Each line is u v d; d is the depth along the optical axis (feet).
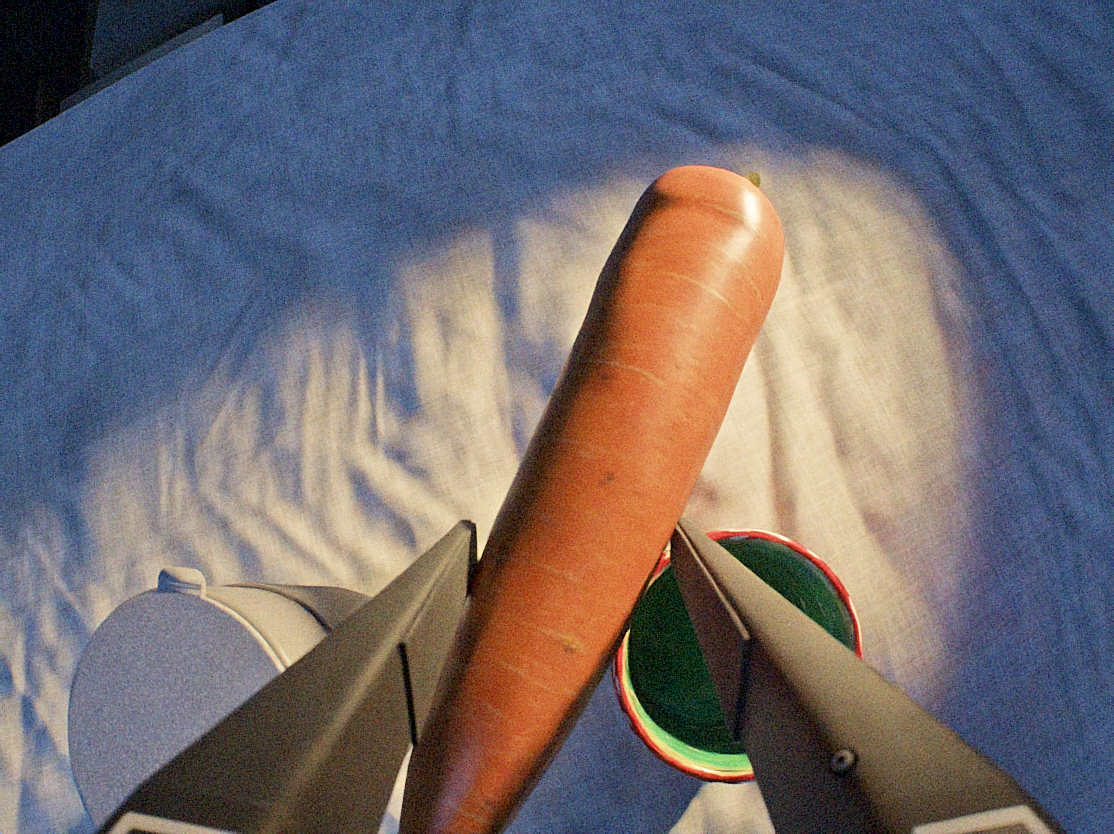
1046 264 0.987
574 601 0.422
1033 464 0.881
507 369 0.994
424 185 1.117
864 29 1.190
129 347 1.068
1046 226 1.012
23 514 0.981
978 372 0.935
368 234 1.093
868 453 0.911
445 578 0.381
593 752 0.814
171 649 0.454
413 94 1.194
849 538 0.876
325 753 0.189
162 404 1.024
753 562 0.743
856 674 0.227
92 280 1.129
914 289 0.988
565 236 1.060
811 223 1.038
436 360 1.007
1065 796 0.719
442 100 1.182
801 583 0.661
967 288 0.982
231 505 0.958
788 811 0.207
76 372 1.064
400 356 1.014
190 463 0.986
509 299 1.031
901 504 0.884
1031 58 1.153
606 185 1.087
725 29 1.201
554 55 1.200
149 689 0.444
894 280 0.995
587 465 0.462
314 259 1.087
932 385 0.935
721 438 0.936
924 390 0.934
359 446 0.973
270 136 1.196
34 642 0.904
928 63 1.152
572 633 0.414
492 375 0.992
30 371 1.077
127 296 1.105
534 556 0.442
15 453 1.022
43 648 0.900
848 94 1.128
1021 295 0.971
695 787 0.787
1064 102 1.108
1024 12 1.203
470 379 0.993
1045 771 0.733
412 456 0.962
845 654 0.246
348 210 1.114
